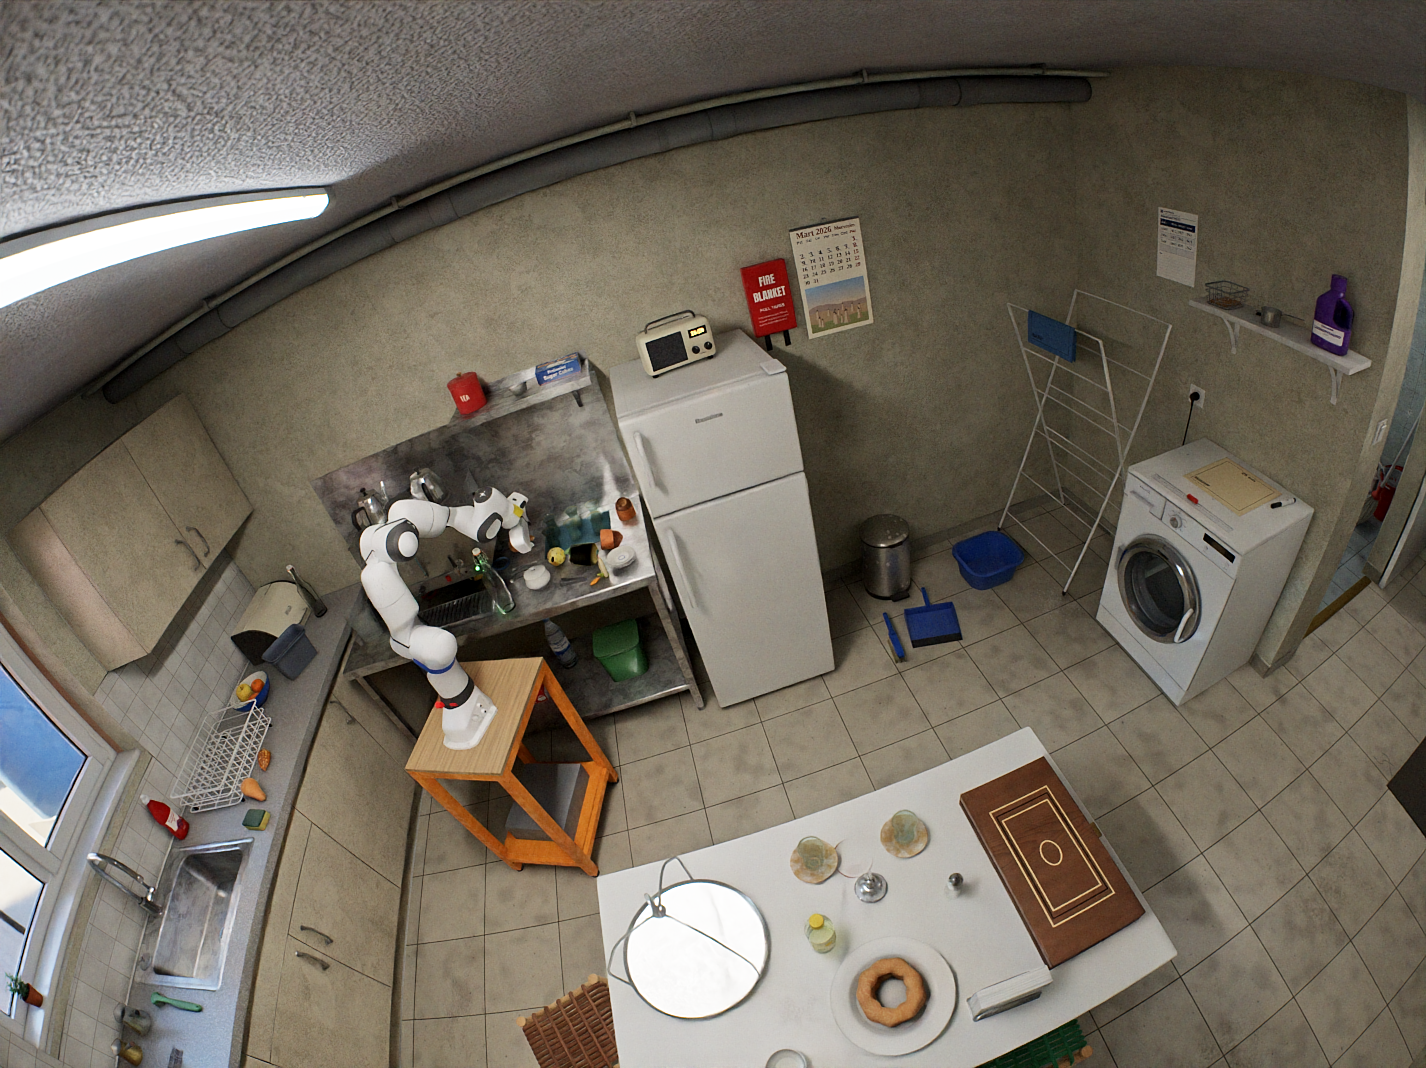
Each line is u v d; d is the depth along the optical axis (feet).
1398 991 2.303
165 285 2.930
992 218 7.217
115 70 0.536
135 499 4.892
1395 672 5.140
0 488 3.460
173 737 5.382
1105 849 3.404
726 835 6.973
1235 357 5.513
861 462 9.086
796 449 6.358
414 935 6.453
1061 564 9.121
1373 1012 2.362
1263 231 4.365
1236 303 4.919
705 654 7.782
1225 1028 3.318
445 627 7.040
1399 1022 2.010
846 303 7.539
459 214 5.667
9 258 0.753
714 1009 3.402
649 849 7.032
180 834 4.703
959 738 7.216
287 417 6.736
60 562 3.830
